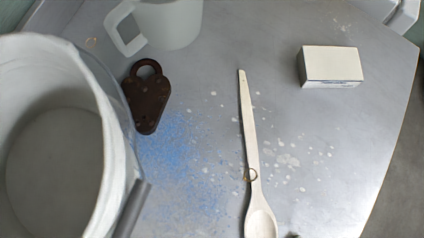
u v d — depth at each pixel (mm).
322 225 485
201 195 494
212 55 547
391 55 557
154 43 551
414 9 627
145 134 508
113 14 564
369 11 699
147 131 496
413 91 1487
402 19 653
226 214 488
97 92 272
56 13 511
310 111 527
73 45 322
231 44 552
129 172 390
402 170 1391
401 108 533
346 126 523
